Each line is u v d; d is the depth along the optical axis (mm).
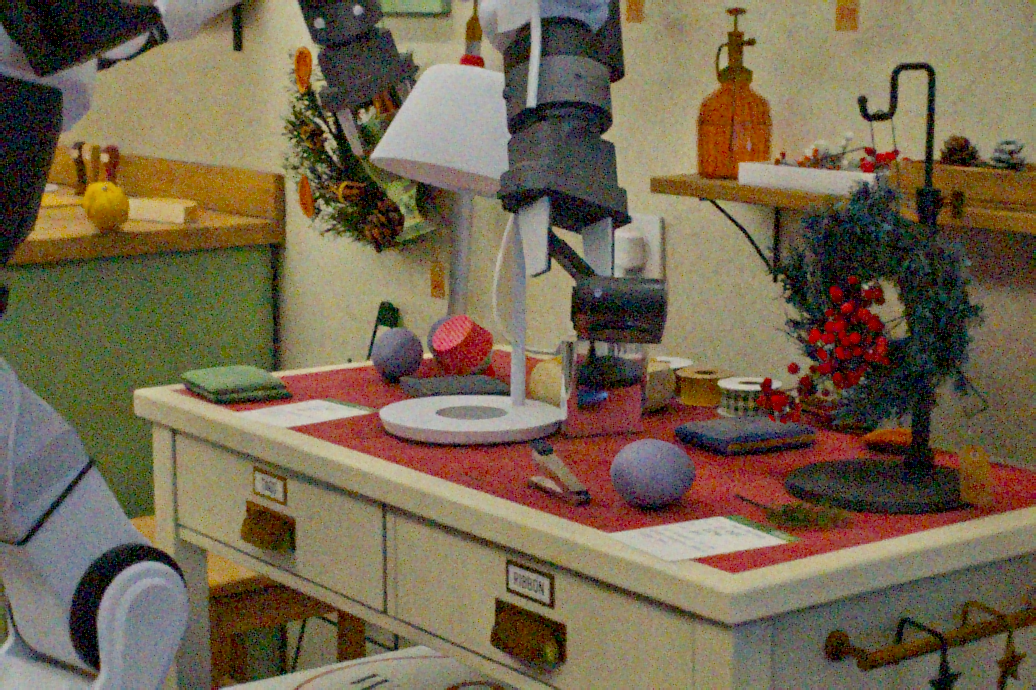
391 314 2827
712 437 1973
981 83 1972
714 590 1534
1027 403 1965
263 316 3089
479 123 1967
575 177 1621
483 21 1734
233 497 2183
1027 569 1760
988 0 1955
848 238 1799
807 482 1809
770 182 2039
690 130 2318
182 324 3008
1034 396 1957
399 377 2346
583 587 1698
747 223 2257
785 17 2178
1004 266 1971
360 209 2786
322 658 3117
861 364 1768
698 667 1581
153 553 2129
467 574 1836
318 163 2861
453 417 2063
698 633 1577
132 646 2081
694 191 2121
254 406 2212
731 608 1522
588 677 1705
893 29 2056
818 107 2152
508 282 2631
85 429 2936
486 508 1769
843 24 2046
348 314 2957
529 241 1612
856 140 2112
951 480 1809
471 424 2029
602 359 2047
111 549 2103
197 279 3013
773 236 2220
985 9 1959
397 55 2359
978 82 1975
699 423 2022
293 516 2082
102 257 2917
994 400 1998
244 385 2235
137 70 3425
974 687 1738
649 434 2065
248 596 2575
